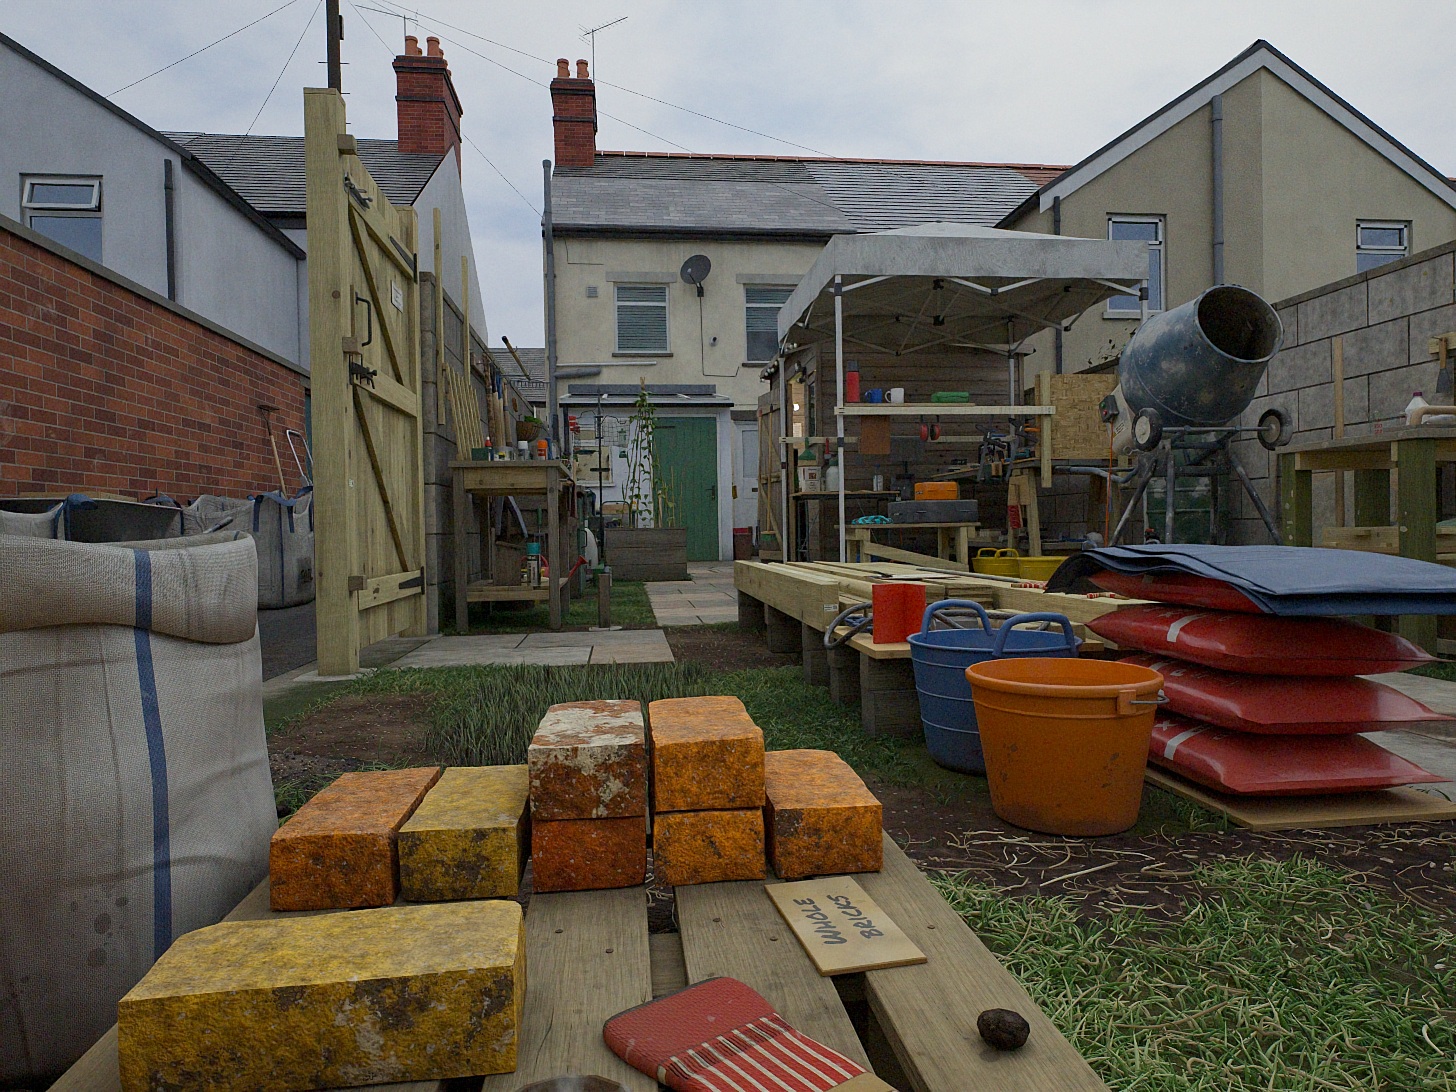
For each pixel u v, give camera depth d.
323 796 0.874
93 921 0.714
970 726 1.602
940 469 7.833
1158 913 1.044
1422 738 1.837
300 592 5.885
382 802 0.850
